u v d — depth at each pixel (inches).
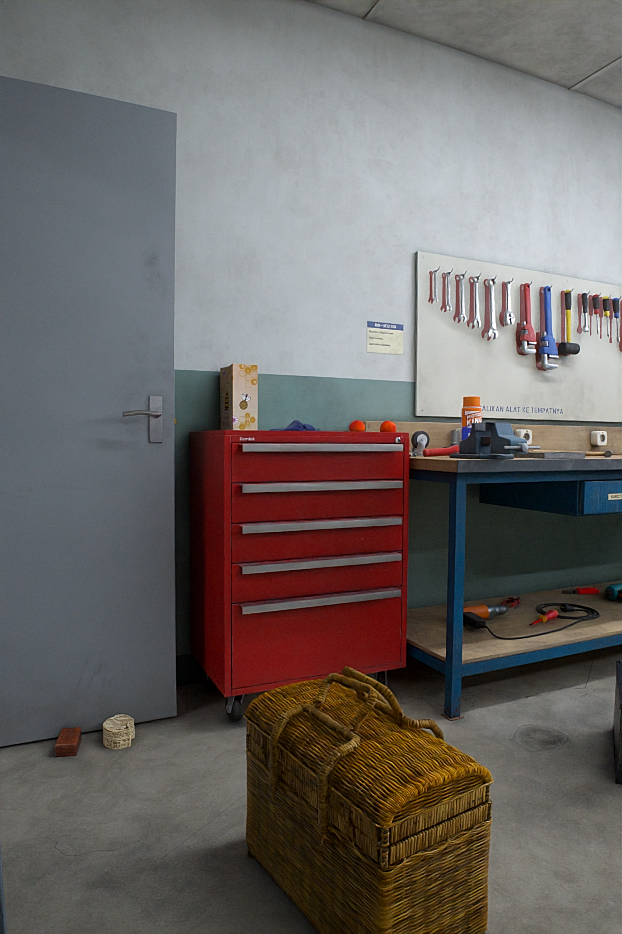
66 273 73.53
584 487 88.84
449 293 107.63
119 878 50.64
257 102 94.29
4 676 72.07
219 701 87.62
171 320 79.62
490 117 112.75
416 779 40.10
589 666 101.22
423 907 39.87
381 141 103.49
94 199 74.58
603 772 67.82
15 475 71.90
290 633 80.52
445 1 96.31
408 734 45.96
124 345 77.05
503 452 80.09
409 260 106.64
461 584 81.64
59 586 74.63
